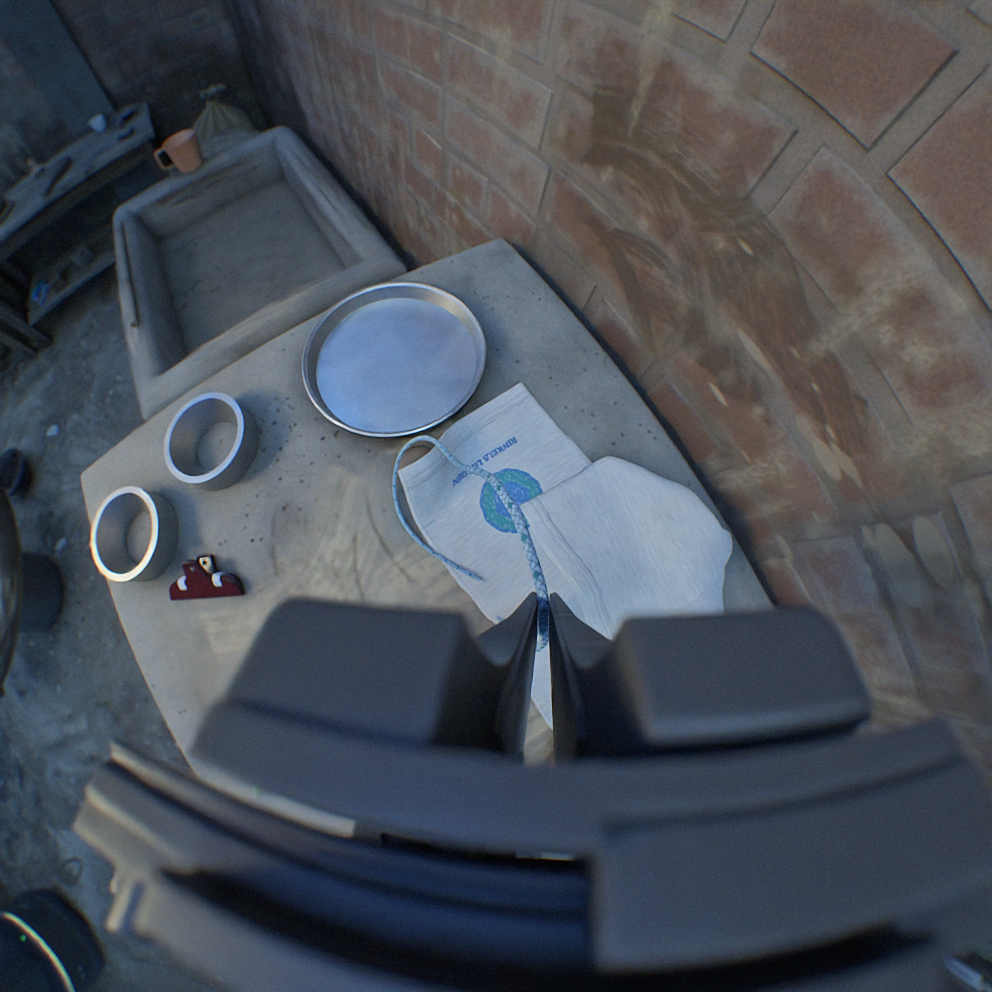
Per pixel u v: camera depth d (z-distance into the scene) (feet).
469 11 0.797
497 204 1.476
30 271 3.670
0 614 1.912
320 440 1.200
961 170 0.259
